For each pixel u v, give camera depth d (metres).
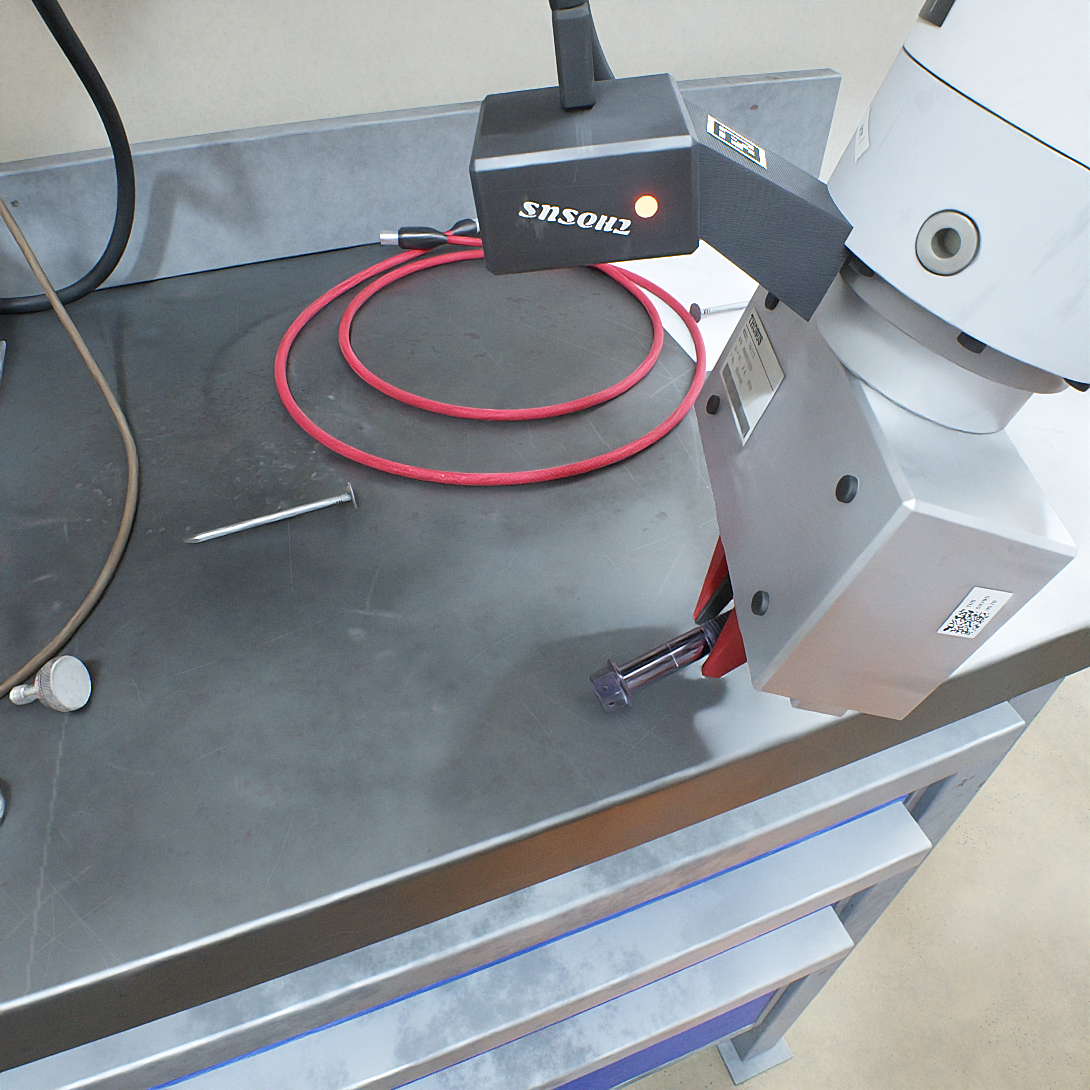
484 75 0.478
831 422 0.193
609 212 0.158
